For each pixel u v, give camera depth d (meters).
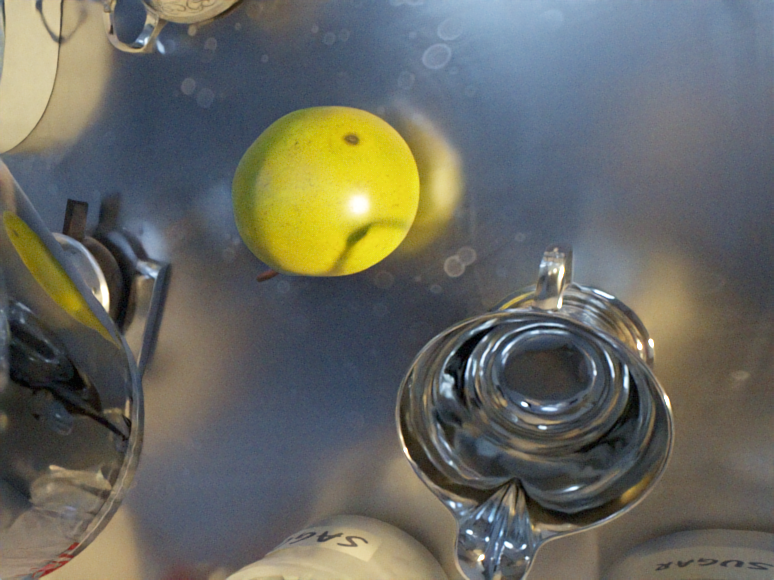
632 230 0.283
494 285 0.316
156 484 0.446
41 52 0.409
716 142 0.266
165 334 0.419
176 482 0.437
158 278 0.405
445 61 0.308
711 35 0.262
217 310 0.396
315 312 0.365
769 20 0.256
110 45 0.400
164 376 0.425
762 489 0.280
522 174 0.300
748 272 0.268
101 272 0.404
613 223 0.286
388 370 0.350
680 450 0.290
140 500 0.456
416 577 0.333
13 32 0.388
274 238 0.301
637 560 0.286
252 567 0.325
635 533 0.304
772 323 0.268
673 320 0.282
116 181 0.416
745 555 0.261
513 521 0.262
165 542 0.452
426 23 0.309
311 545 0.338
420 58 0.313
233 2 0.350
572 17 0.280
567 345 0.288
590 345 0.283
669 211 0.276
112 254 0.428
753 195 0.264
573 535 0.318
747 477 0.281
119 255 0.425
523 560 0.250
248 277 0.381
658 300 0.283
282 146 0.296
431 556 0.351
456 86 0.308
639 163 0.277
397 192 0.287
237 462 0.410
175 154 0.391
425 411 0.272
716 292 0.274
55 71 0.423
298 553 0.334
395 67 0.320
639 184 0.279
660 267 0.281
